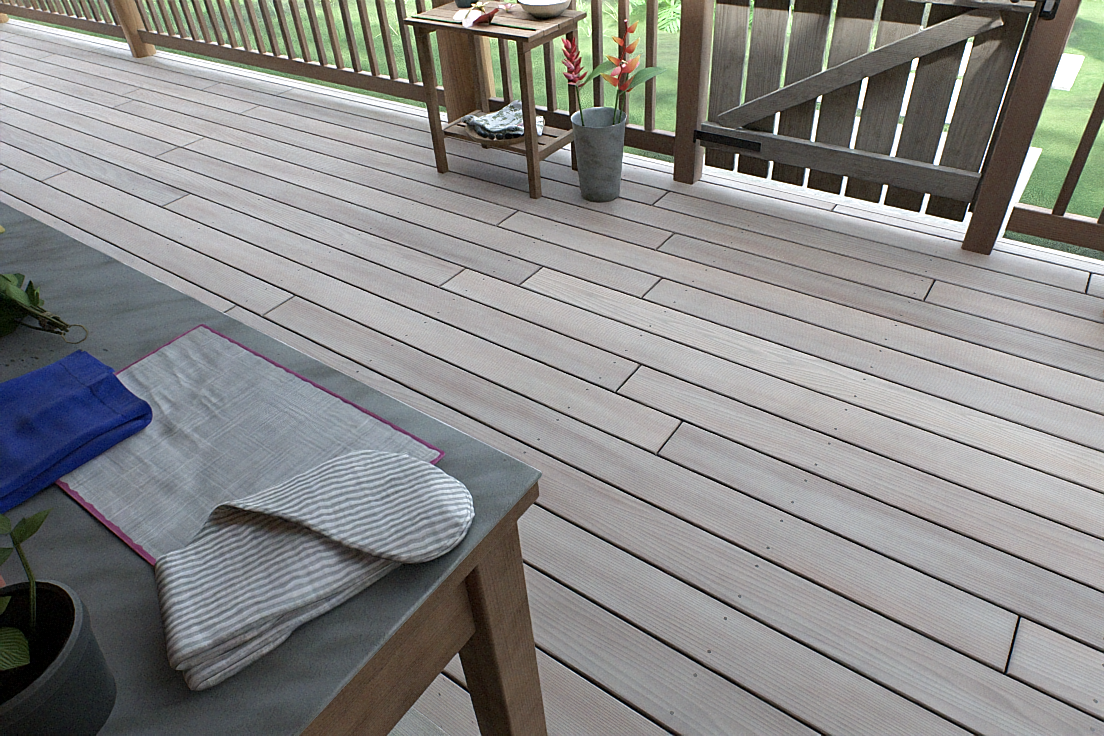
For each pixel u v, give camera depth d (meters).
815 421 1.842
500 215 2.801
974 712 1.264
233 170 3.286
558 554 1.572
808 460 1.742
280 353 0.717
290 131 3.625
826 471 1.712
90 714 0.421
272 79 4.308
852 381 1.952
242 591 0.481
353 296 2.414
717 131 2.734
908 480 1.677
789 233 2.576
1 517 0.401
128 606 0.500
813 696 1.303
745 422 1.854
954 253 2.416
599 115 2.795
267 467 0.595
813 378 1.970
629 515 1.644
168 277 2.579
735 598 1.465
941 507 1.611
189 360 0.714
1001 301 2.194
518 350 2.138
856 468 1.714
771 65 2.517
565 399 1.960
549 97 3.124
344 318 2.317
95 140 3.691
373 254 2.623
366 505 0.532
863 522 1.592
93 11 4.978
